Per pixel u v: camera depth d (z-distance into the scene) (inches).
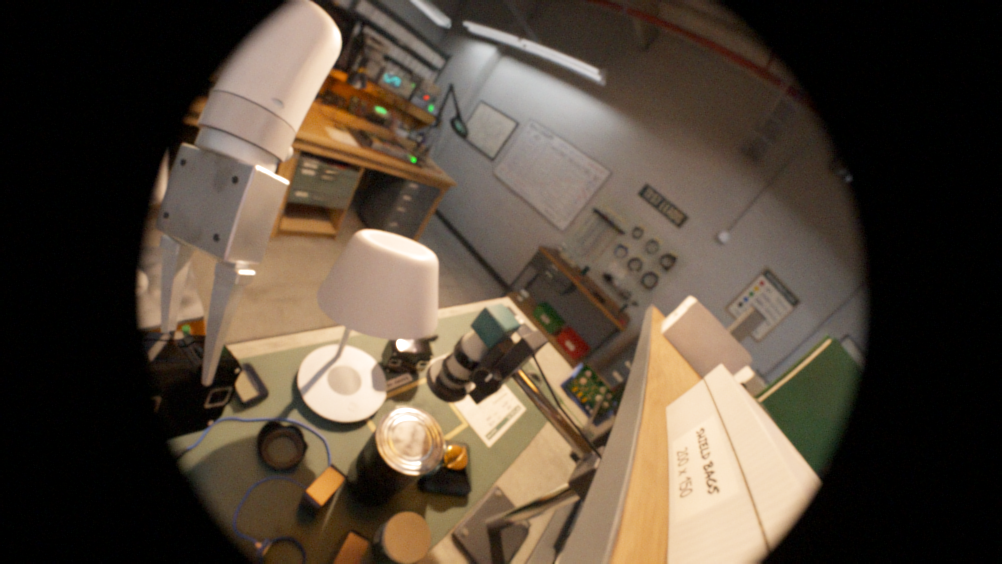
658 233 102.39
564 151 119.96
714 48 60.57
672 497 5.79
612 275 114.07
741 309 88.04
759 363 85.35
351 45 69.54
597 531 4.34
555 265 106.05
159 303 16.18
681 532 4.56
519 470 24.81
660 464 6.96
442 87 147.15
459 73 139.55
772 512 3.20
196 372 6.55
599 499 5.42
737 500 4.10
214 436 11.77
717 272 92.36
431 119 102.52
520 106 129.44
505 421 28.75
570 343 110.50
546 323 115.70
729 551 3.30
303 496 11.09
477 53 131.74
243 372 15.26
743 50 66.38
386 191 96.85
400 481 12.49
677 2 67.60
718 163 87.30
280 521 11.17
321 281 71.07
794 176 72.61
